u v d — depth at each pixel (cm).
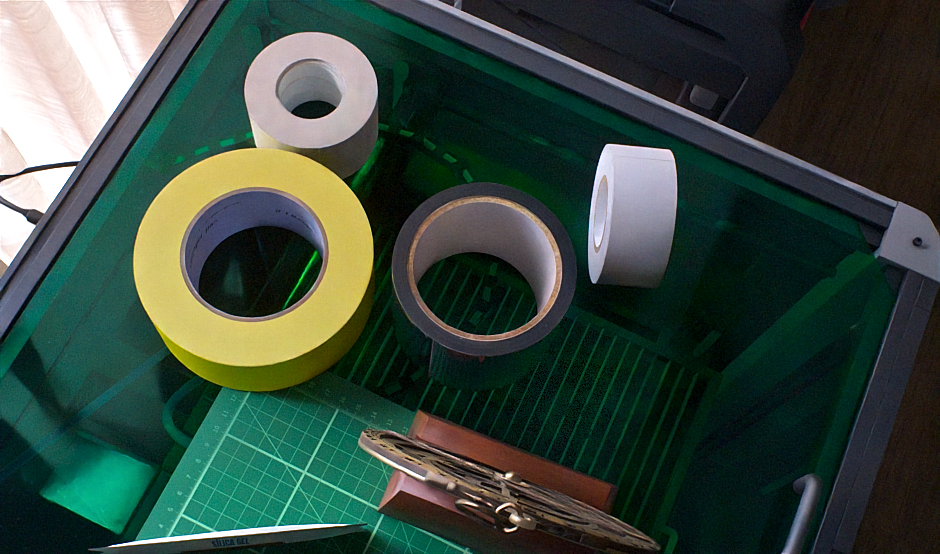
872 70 216.1
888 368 65.4
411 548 59.9
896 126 212.0
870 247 69.1
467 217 61.3
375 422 62.2
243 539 57.2
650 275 61.2
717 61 80.9
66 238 65.2
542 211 59.4
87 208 66.0
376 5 72.5
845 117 212.0
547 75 71.0
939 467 188.7
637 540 50.4
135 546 56.6
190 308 58.9
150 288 59.2
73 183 66.4
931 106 214.0
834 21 219.6
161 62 69.9
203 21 70.9
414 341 59.5
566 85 70.9
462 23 72.2
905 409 192.0
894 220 68.9
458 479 45.4
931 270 67.8
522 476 58.0
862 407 64.4
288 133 63.0
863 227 69.1
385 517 60.4
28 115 80.7
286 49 65.0
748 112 83.6
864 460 63.3
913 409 192.1
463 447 58.3
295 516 60.1
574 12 83.4
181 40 70.5
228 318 58.9
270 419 61.9
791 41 75.8
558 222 59.2
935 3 222.6
